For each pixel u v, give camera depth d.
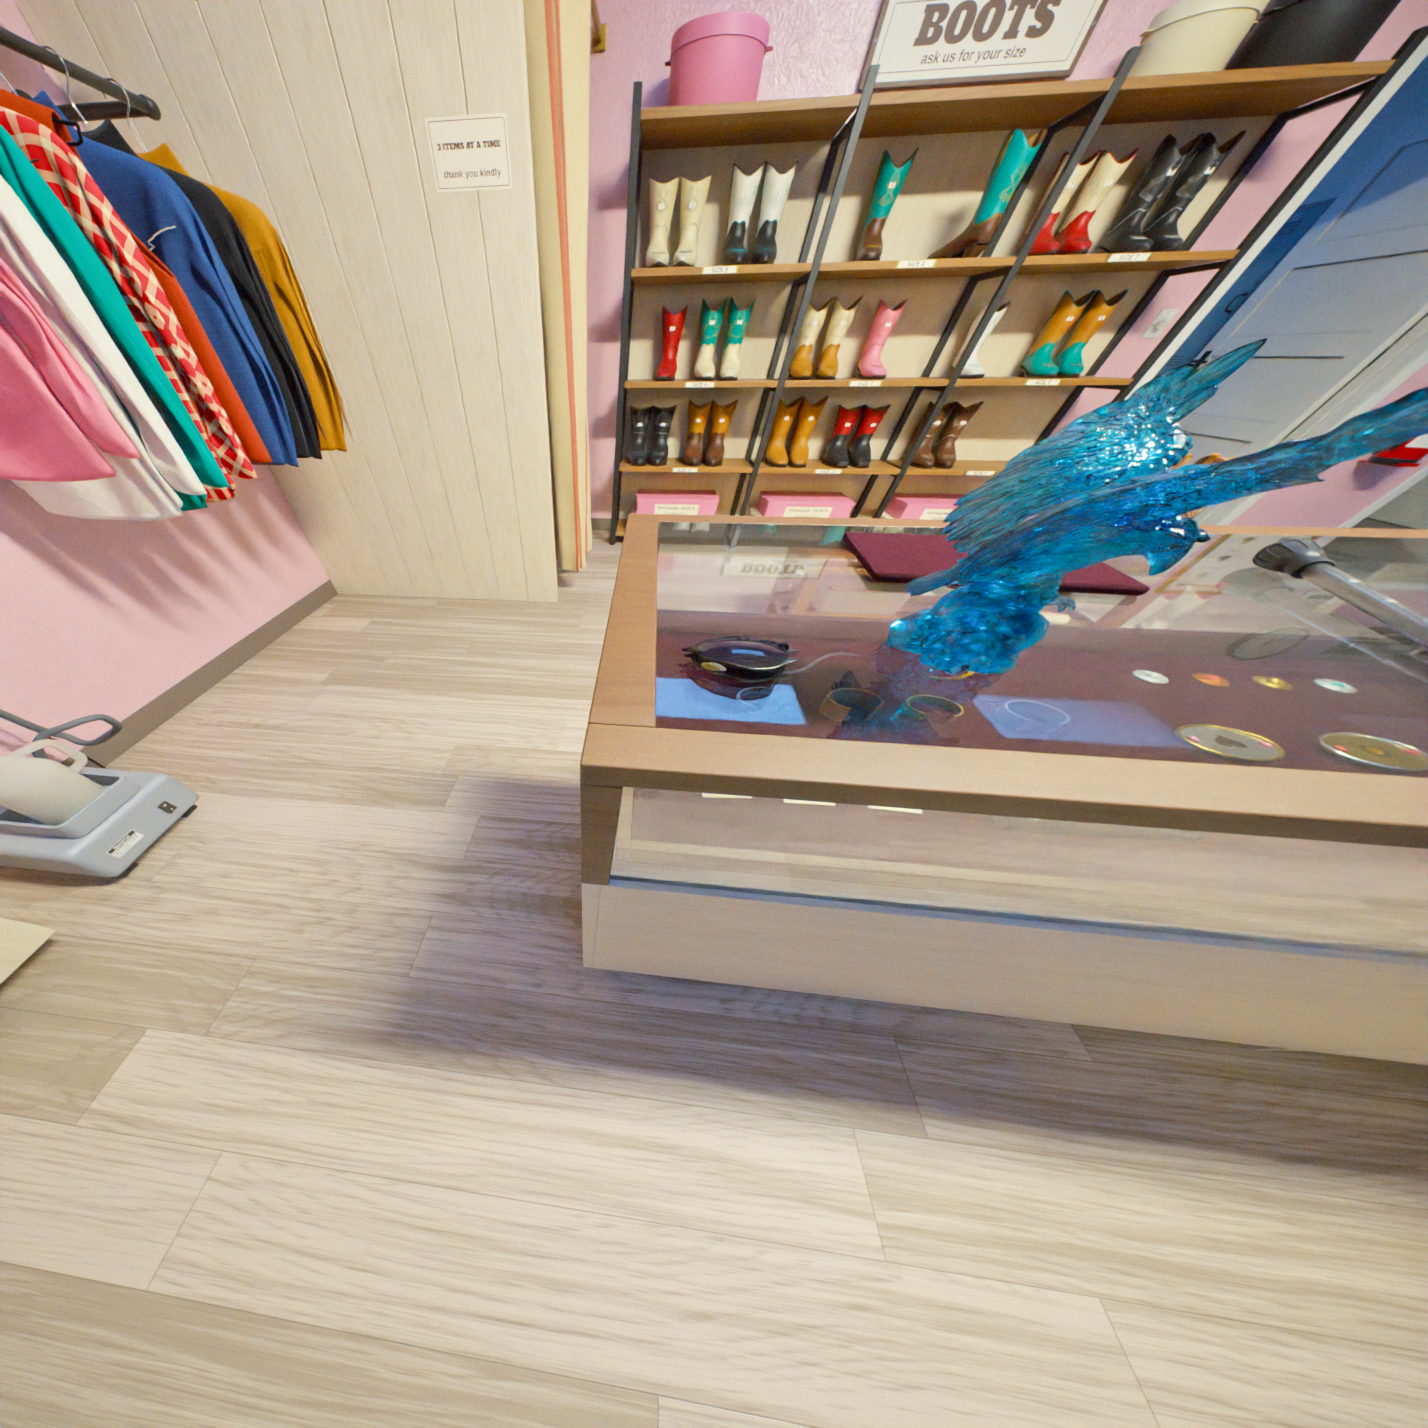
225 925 0.969
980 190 1.788
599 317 2.228
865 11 1.519
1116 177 1.648
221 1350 0.553
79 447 0.858
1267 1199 0.642
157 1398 0.528
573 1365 0.542
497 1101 0.735
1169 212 1.707
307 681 1.701
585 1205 0.644
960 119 1.588
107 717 1.066
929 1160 0.676
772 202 1.781
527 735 1.445
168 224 0.927
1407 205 2.084
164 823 1.095
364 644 1.917
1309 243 2.381
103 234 0.804
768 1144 0.692
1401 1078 0.746
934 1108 0.723
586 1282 0.591
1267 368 2.502
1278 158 1.661
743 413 2.483
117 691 1.368
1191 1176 0.660
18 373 0.767
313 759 1.369
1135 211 1.711
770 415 2.225
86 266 0.767
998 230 1.849
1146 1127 0.703
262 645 1.885
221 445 1.093
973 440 2.469
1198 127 1.624
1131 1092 0.736
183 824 1.181
